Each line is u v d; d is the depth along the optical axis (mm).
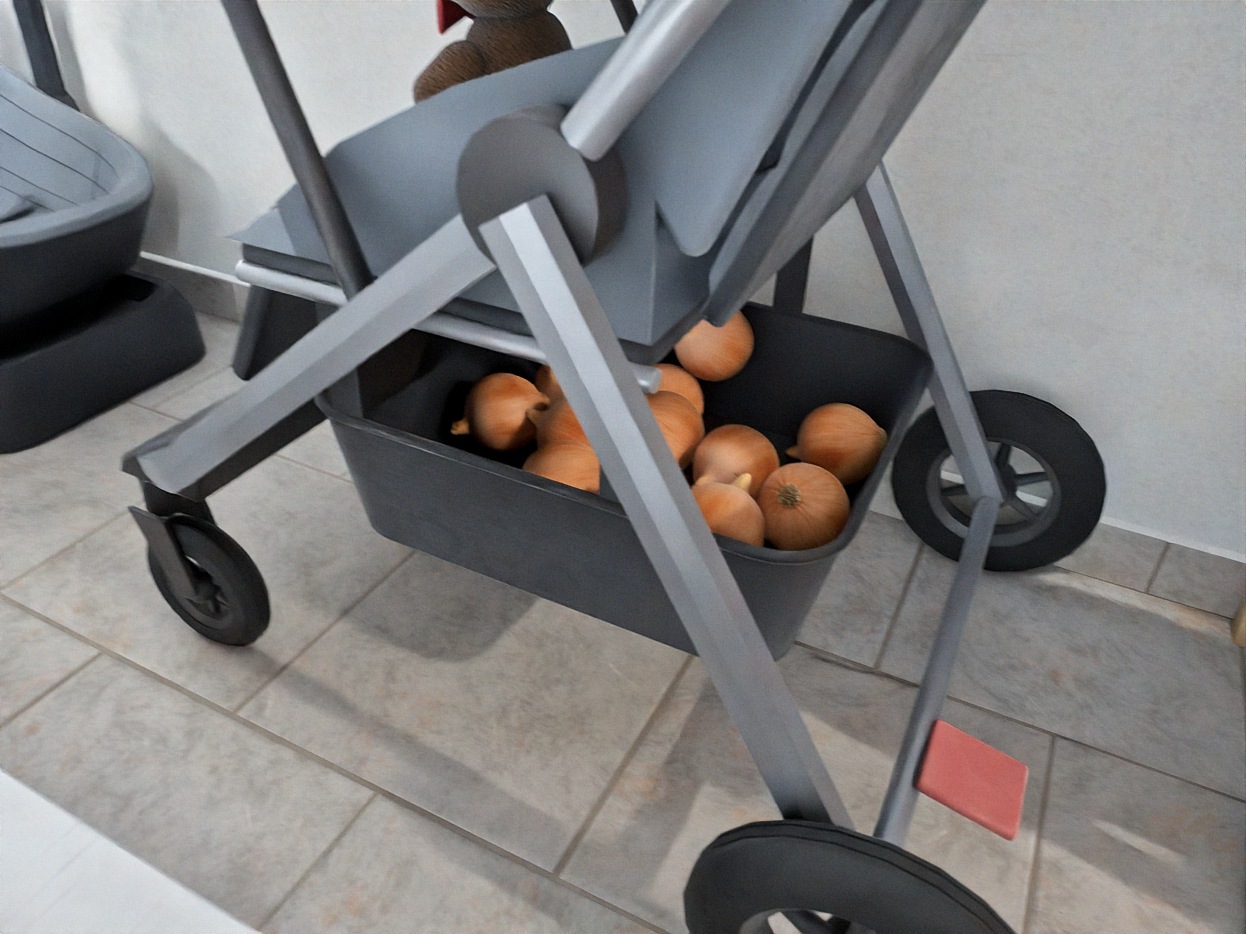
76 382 1210
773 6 413
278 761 799
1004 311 953
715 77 440
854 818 773
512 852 736
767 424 940
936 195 928
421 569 1017
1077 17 801
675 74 448
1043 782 810
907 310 905
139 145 1420
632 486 484
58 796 760
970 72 860
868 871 496
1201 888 727
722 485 723
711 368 863
